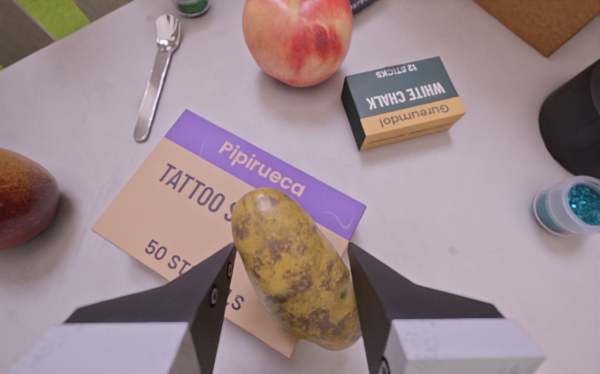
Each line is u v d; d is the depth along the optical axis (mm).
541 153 246
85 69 269
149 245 175
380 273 104
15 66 270
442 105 225
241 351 199
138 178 189
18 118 253
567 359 199
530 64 274
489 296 211
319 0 193
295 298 115
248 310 165
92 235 222
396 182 237
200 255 174
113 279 213
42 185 196
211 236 177
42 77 266
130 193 185
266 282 112
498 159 244
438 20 290
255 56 225
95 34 282
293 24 194
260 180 189
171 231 178
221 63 272
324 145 247
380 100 226
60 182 235
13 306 206
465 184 237
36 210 192
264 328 162
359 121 224
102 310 79
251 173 190
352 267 127
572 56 278
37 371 61
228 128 251
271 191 114
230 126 252
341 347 135
